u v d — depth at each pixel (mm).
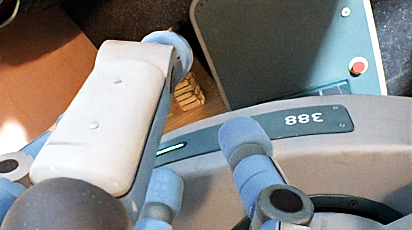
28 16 1034
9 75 863
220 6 838
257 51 873
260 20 833
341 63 836
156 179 183
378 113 215
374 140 187
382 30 1000
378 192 194
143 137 66
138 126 66
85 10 1194
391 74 1057
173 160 241
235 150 150
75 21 1224
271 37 847
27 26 1009
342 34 802
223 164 212
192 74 1125
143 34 1190
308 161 195
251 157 140
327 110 227
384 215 200
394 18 975
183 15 1125
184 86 1068
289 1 795
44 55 1011
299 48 844
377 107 223
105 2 1163
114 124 64
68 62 1088
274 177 128
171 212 173
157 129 75
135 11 1155
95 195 51
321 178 199
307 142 199
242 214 227
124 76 78
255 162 136
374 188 194
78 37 1200
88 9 1190
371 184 193
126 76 78
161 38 135
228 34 869
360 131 198
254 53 877
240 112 268
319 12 790
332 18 790
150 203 172
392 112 215
